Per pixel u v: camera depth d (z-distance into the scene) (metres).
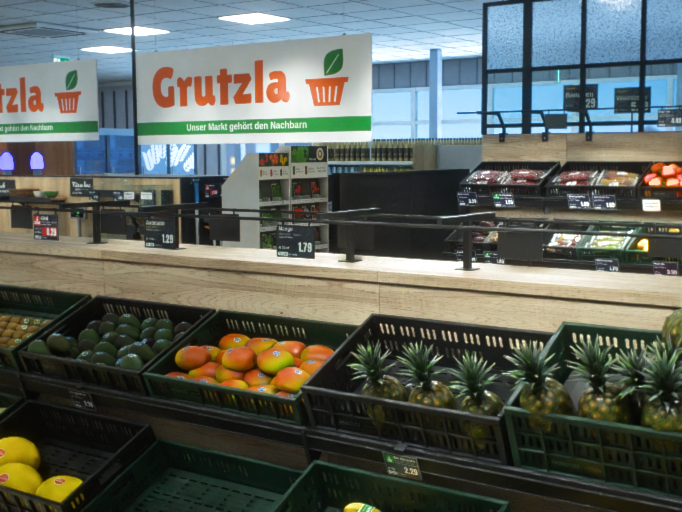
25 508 2.962
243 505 2.870
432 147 9.129
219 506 2.891
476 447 2.411
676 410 2.078
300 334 3.189
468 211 7.277
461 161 9.081
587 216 6.490
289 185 5.561
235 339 3.157
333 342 3.071
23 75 8.272
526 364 2.191
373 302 3.015
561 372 2.556
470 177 7.273
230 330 3.317
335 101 6.480
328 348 2.988
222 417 2.886
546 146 6.814
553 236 6.549
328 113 6.521
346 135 6.455
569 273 2.894
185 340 3.164
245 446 2.989
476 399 2.372
